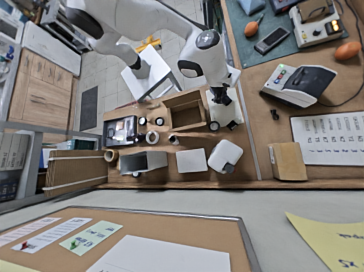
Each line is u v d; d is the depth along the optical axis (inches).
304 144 19.25
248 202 14.80
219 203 15.29
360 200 12.75
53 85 85.11
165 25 15.79
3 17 69.30
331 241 7.75
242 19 26.40
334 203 12.63
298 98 18.08
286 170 17.77
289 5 22.60
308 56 21.16
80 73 105.39
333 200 13.29
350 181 15.87
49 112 80.77
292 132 20.08
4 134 20.99
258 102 22.74
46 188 21.55
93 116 89.56
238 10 27.08
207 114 25.81
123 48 28.51
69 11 13.69
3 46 74.16
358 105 17.97
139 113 32.41
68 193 26.88
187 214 11.88
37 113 75.12
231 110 24.17
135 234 9.76
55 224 12.77
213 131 23.08
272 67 22.88
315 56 20.80
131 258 7.29
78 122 94.99
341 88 18.95
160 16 14.22
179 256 7.10
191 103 24.96
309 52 21.20
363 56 18.66
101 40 24.44
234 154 16.30
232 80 16.39
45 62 82.74
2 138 20.73
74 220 13.17
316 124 19.14
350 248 7.12
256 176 20.96
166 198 18.99
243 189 19.84
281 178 17.84
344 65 19.27
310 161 18.67
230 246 7.62
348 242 7.55
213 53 13.08
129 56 29.97
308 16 20.25
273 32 23.09
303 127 19.64
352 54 18.02
